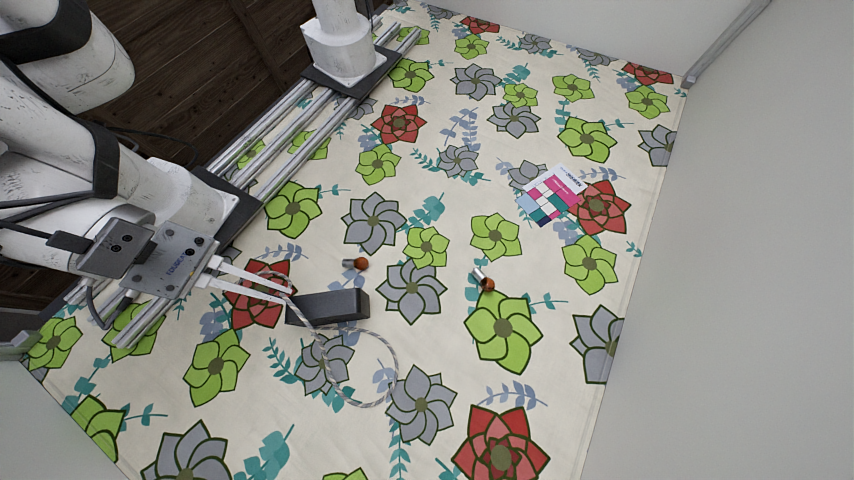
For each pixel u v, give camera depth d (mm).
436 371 378
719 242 304
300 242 468
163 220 377
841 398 162
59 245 182
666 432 253
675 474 228
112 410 373
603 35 615
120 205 251
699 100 516
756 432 191
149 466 345
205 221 426
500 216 475
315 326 409
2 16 203
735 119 386
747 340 226
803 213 235
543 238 456
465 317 407
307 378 380
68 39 220
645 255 428
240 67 1001
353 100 580
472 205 487
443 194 498
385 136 561
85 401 378
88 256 182
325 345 398
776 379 195
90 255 182
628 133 543
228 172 536
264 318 417
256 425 359
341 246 462
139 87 789
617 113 566
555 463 333
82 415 371
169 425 363
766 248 250
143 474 342
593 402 357
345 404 366
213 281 298
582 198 485
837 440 156
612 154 523
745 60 437
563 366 376
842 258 194
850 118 238
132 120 809
